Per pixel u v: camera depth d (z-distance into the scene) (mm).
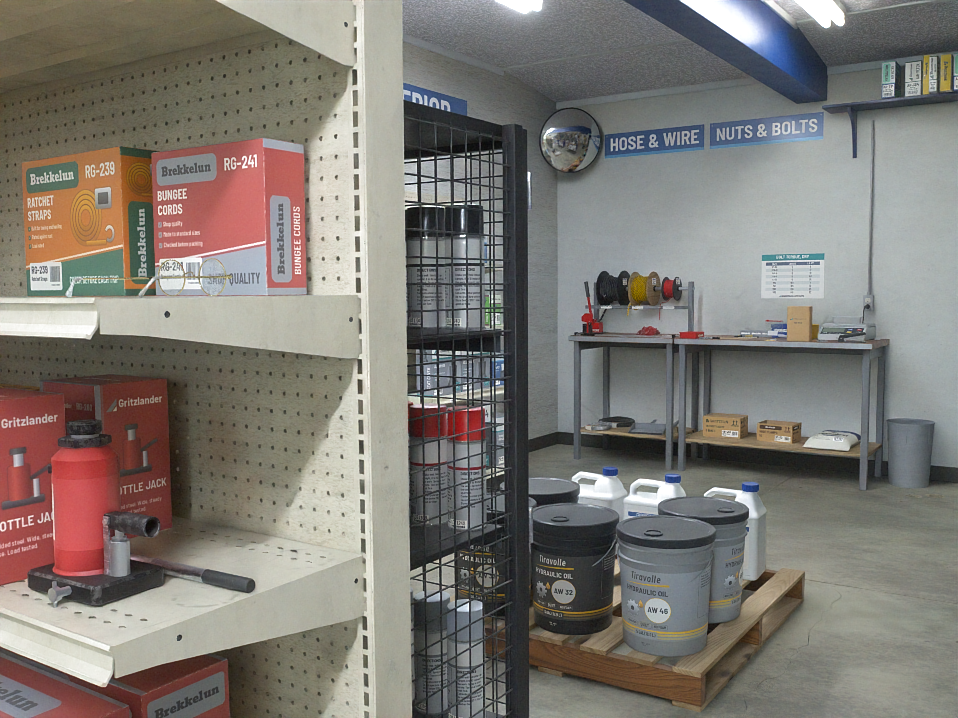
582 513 3108
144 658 906
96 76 1410
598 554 2979
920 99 5568
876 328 5979
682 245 6674
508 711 1561
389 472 1183
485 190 6372
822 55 5821
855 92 5945
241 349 1280
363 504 1187
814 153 6116
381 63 1139
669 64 6170
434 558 1386
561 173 7178
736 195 6428
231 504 1315
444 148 1592
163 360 1377
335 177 1163
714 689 2820
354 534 1187
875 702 2751
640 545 2796
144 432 1268
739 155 6396
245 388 1284
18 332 904
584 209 7090
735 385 6530
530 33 5571
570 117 6762
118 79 1390
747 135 6348
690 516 3050
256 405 1272
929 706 2719
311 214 1189
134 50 1271
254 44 1225
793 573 3615
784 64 5210
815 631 3327
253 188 1119
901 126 5808
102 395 1212
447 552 1413
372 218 1136
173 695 1105
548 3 4980
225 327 975
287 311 1049
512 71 6516
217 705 1162
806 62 5592
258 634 1031
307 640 1249
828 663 3042
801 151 6161
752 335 6260
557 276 7262
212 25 1155
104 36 1252
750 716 2673
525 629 1574
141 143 1370
